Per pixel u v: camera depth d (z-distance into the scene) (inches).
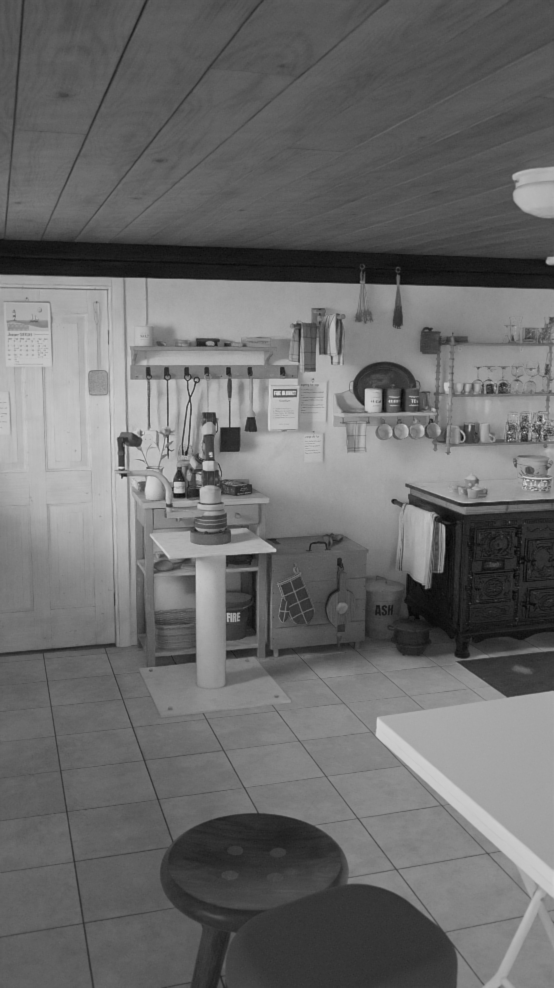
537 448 200.84
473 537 171.12
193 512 152.00
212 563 153.85
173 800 120.20
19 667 168.56
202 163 92.00
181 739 138.68
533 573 175.21
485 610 174.48
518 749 71.95
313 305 180.78
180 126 76.12
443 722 77.01
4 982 85.66
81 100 67.95
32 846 108.93
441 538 174.40
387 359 187.22
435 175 97.61
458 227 141.91
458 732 75.05
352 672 167.34
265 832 80.14
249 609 187.30
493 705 80.68
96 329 170.68
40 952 89.96
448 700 154.54
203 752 134.36
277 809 118.10
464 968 88.11
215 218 133.58
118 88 64.60
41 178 101.12
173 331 173.56
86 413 173.15
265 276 177.46
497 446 197.89
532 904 79.87
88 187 106.84
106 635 180.77
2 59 57.97
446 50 55.70
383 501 192.14
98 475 175.20
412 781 125.89
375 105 68.91
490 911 97.05
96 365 171.75
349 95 66.09
